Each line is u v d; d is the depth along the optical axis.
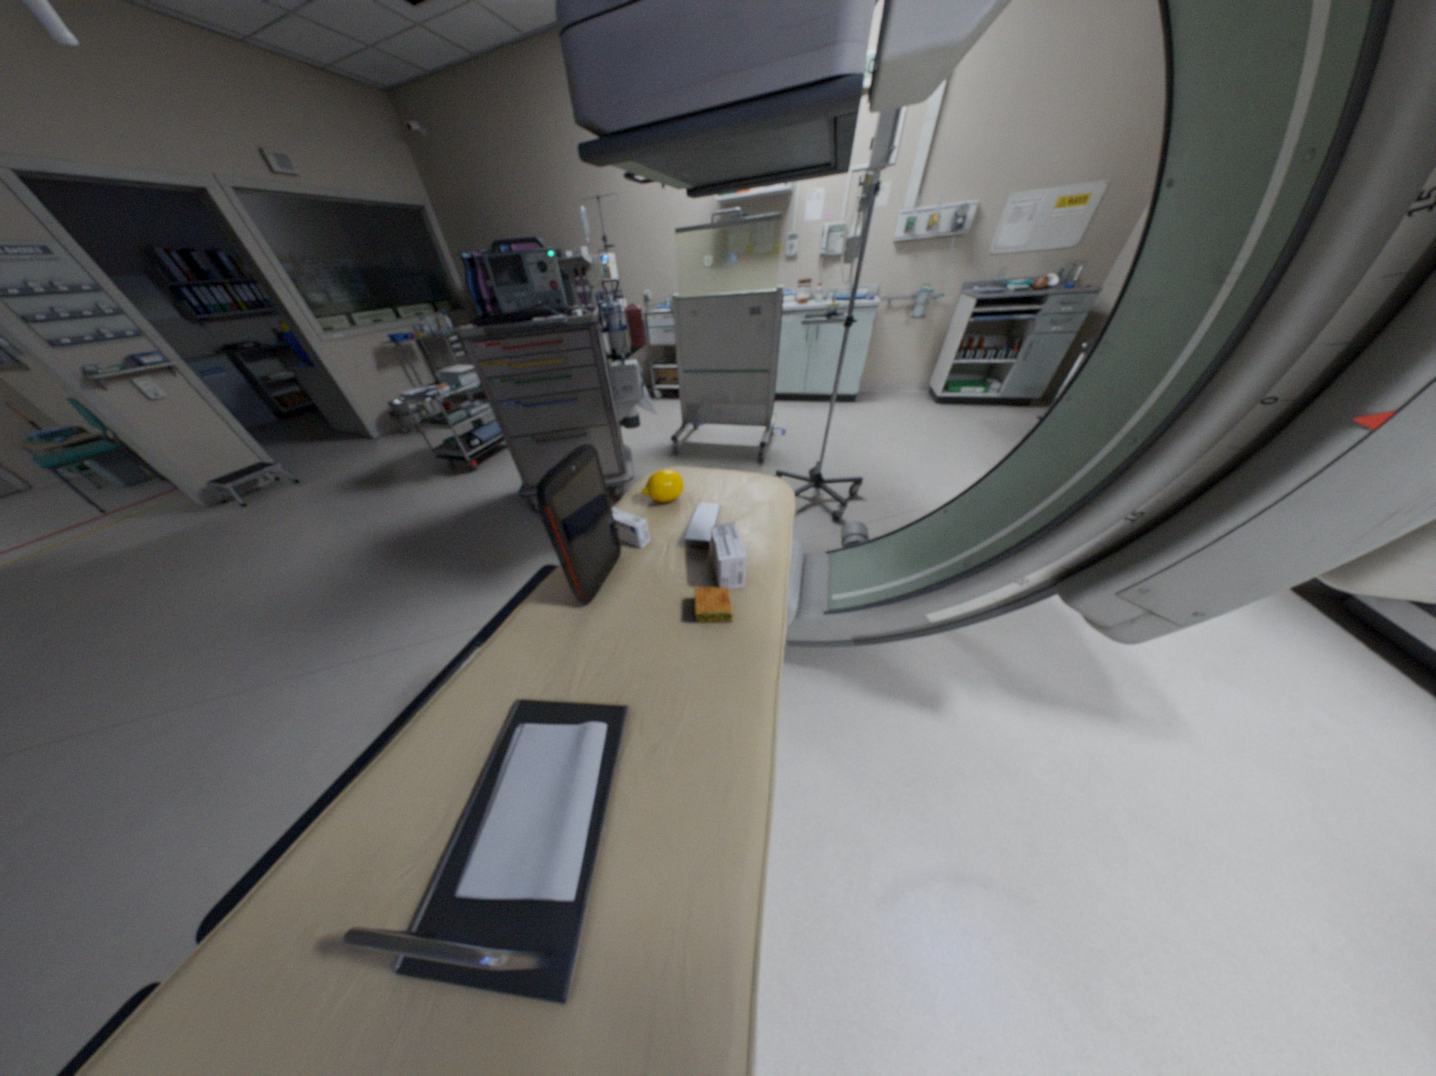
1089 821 0.949
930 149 2.719
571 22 0.458
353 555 2.226
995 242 2.897
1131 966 0.760
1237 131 0.505
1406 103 0.370
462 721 0.446
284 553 2.311
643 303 4.095
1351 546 0.539
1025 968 0.770
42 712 1.502
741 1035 0.250
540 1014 0.263
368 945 0.218
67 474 3.849
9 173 2.067
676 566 0.640
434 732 0.437
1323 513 0.527
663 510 0.791
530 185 3.750
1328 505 0.520
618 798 0.367
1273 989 0.723
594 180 3.539
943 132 2.650
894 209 2.976
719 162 0.688
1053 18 2.239
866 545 1.296
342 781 1.177
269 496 3.030
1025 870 0.887
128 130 2.392
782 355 3.542
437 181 4.030
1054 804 0.983
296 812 1.125
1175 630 0.712
